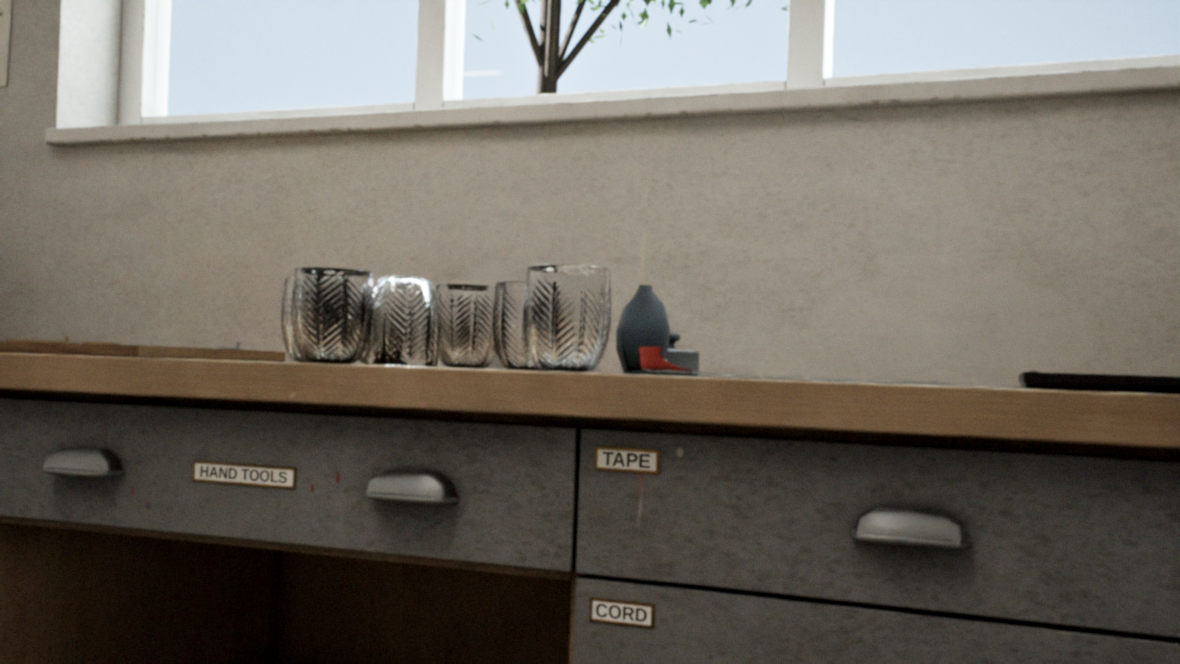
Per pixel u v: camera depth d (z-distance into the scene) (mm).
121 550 1510
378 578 1770
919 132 1516
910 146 1519
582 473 1043
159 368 1176
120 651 1514
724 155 1610
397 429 1114
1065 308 1443
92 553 1464
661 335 1179
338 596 1794
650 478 1020
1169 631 869
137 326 1971
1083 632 892
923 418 903
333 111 2013
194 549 1642
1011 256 1468
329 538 1137
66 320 2028
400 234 1793
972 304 1483
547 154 1708
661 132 1645
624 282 1656
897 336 1515
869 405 919
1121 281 1422
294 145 1871
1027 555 906
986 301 1477
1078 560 893
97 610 1475
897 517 922
